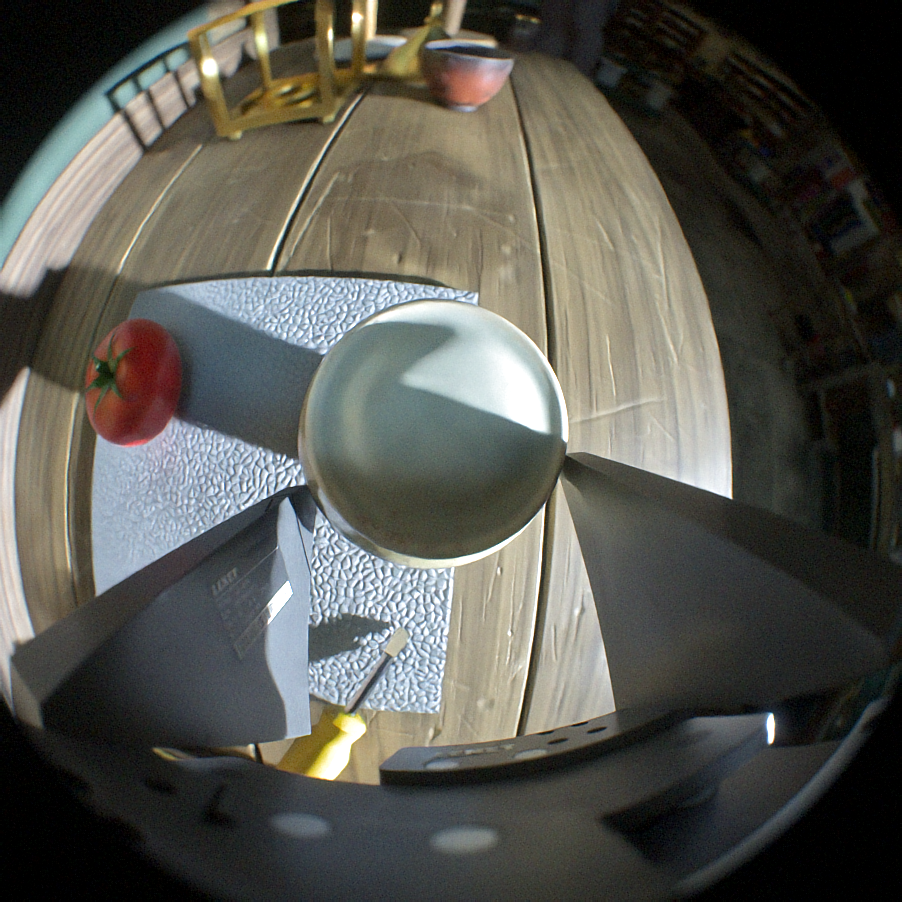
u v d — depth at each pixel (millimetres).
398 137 171
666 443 166
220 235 145
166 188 141
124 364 85
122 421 88
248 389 135
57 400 114
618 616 64
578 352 164
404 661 131
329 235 154
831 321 1944
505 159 179
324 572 132
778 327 1463
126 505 118
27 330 89
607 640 69
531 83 215
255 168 153
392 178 164
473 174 172
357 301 147
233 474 130
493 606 144
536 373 80
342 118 169
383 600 134
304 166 158
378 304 148
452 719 134
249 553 60
